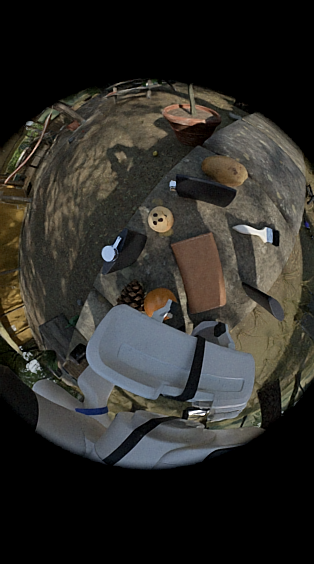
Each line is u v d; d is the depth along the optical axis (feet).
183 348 0.288
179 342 0.303
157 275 0.942
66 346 4.175
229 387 0.175
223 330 0.400
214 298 0.783
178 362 0.250
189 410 2.735
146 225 0.877
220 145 0.465
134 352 0.260
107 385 0.673
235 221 0.673
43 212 4.531
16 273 7.735
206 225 0.753
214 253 0.728
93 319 1.296
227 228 0.708
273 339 2.358
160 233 0.863
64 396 0.343
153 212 0.794
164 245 0.875
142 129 2.126
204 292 0.795
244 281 0.746
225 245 0.743
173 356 0.263
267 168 0.347
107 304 1.224
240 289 0.769
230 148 0.439
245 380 0.177
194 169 0.650
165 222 0.785
